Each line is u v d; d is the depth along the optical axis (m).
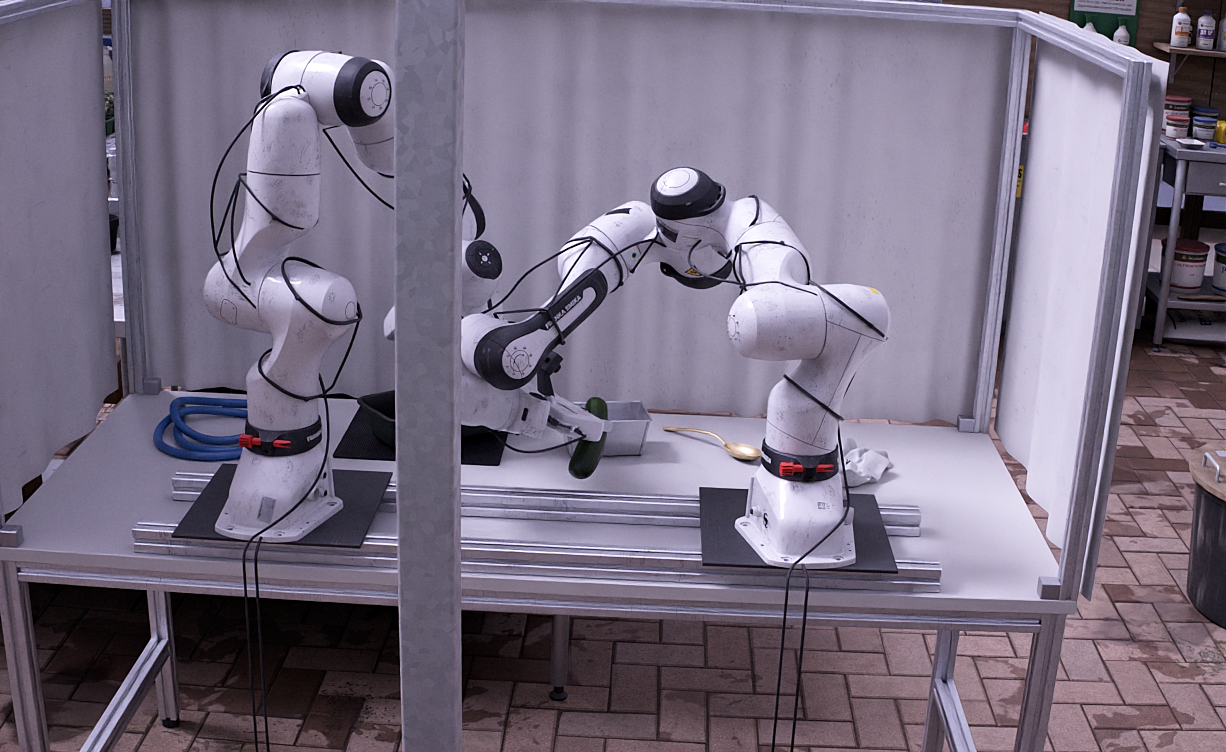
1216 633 3.868
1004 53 2.811
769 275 2.308
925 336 2.985
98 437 2.767
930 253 2.930
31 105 2.469
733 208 2.469
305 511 2.346
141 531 2.309
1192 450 5.153
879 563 2.309
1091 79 2.434
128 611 3.729
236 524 2.302
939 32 2.792
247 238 2.248
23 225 2.458
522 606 2.339
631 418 2.870
